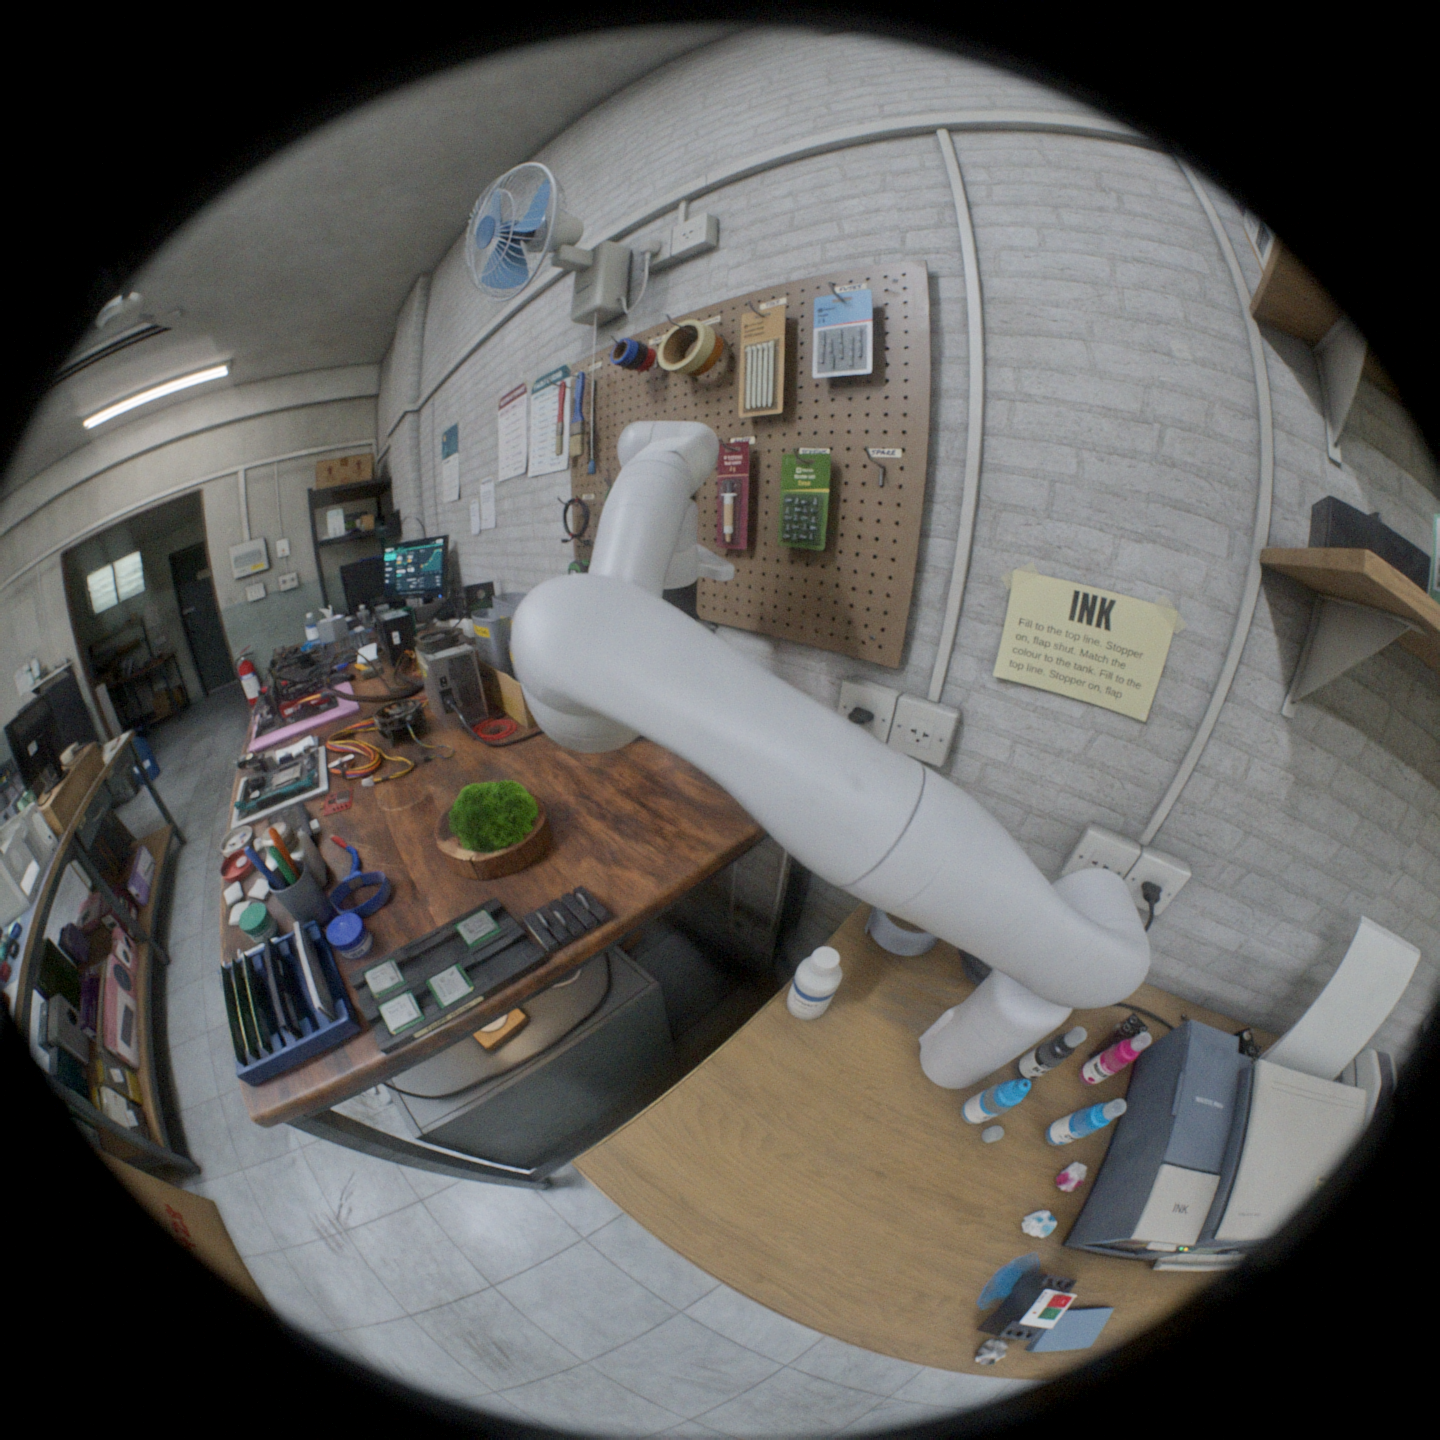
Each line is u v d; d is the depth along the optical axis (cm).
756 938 104.9
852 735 22.9
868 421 44.5
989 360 32.6
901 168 18.2
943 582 49.8
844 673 65.1
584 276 52.2
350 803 53.2
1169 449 24.3
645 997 64.3
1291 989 21.6
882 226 27.5
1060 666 43.2
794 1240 21.4
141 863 83.9
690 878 47.2
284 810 46.9
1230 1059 18.0
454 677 73.0
